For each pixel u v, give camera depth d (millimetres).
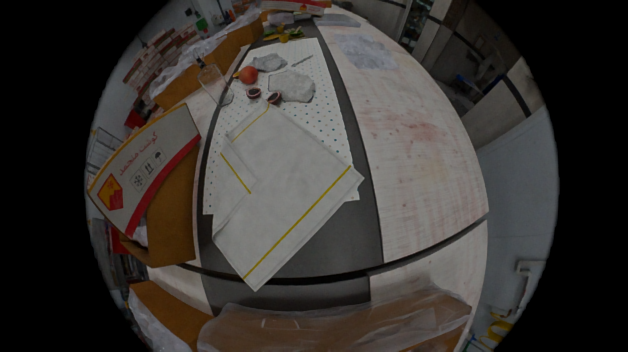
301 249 277
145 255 134
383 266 309
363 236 282
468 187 306
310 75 407
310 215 293
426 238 275
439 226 281
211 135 354
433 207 294
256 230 285
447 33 581
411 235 279
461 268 240
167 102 382
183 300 207
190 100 426
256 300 241
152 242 126
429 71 1490
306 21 690
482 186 305
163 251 151
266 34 547
